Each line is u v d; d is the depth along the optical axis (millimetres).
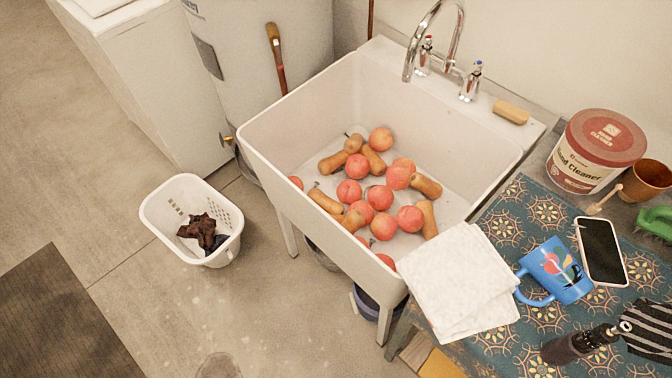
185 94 1565
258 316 1586
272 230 1809
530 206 853
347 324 1558
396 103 1192
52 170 2048
